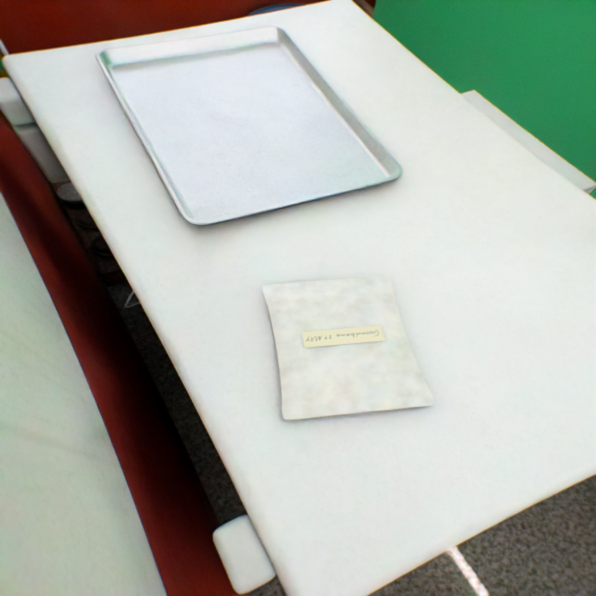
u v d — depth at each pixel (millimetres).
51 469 302
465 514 416
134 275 536
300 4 1772
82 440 394
